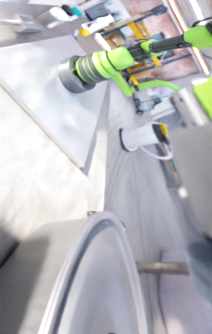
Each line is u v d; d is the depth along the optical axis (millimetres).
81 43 736
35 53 356
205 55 5980
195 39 209
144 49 352
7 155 199
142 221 1316
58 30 591
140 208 1399
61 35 587
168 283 1057
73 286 115
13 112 241
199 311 907
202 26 201
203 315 894
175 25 5699
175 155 55
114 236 175
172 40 265
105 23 924
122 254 170
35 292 111
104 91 580
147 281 1006
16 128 230
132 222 1209
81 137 318
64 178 247
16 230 165
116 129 1936
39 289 112
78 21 943
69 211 223
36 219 185
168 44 275
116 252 157
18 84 263
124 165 1599
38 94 288
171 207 1941
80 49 632
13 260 139
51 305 100
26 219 177
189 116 77
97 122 433
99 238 155
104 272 136
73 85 369
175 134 59
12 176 190
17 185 189
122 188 1352
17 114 244
